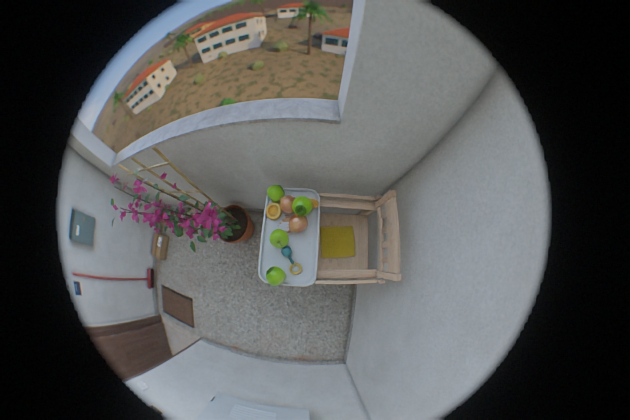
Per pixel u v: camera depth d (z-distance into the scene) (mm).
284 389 594
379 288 792
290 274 603
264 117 401
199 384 379
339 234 841
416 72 173
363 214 875
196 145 497
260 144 528
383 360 481
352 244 824
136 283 865
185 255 1334
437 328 270
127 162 473
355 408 335
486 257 173
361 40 143
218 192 1023
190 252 1346
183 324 1087
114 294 469
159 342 793
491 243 163
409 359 316
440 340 227
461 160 273
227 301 1217
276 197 627
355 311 1103
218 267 1312
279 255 625
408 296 503
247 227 1139
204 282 1261
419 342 320
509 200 104
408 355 336
